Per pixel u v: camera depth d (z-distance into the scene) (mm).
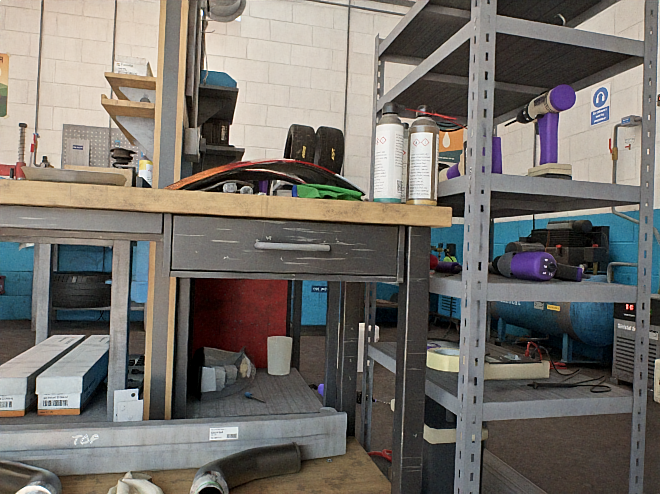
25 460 1125
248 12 5083
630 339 2950
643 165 1069
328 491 1126
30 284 4602
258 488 1127
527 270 1117
